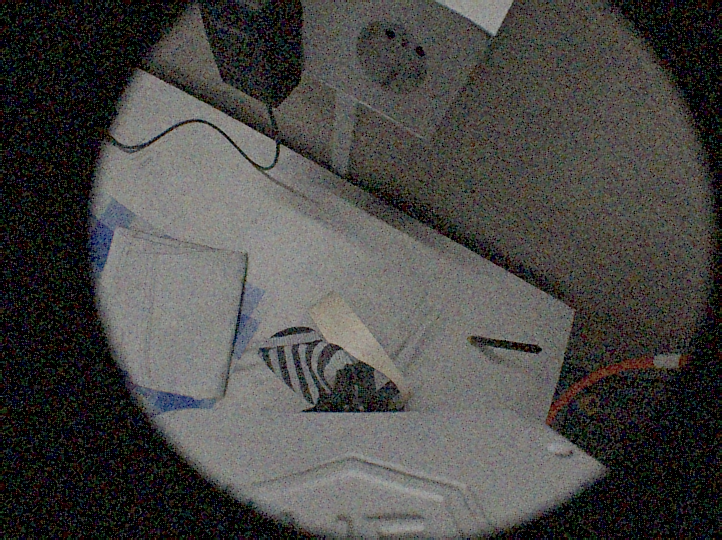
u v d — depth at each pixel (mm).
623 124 148
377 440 52
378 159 296
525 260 349
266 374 250
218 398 232
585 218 233
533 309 345
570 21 116
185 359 224
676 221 184
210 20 109
